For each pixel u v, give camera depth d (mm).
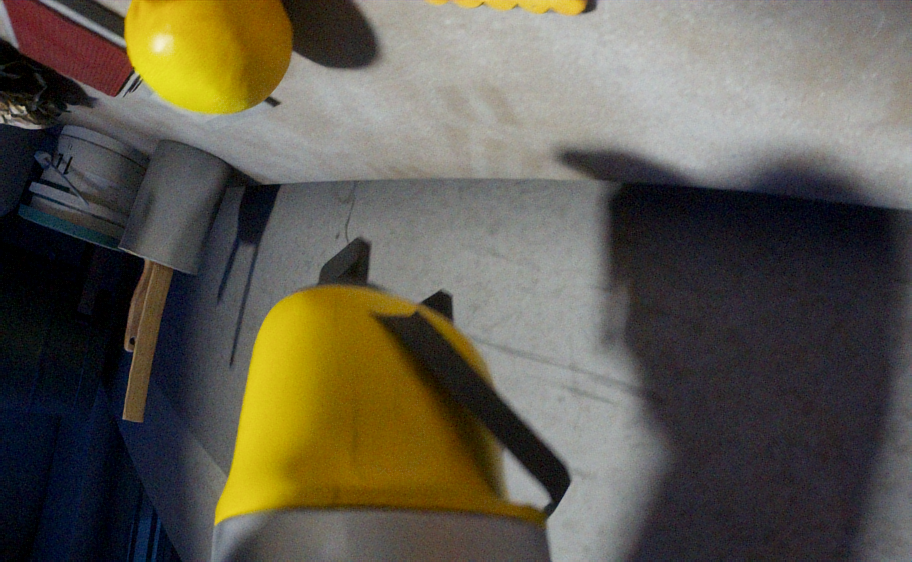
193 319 568
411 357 107
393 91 198
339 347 101
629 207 236
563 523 213
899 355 141
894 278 147
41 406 688
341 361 99
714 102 131
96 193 435
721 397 185
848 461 144
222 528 81
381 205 367
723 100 128
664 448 195
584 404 225
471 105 192
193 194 394
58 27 166
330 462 84
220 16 108
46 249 1268
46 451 1333
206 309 545
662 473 192
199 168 393
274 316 109
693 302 204
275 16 125
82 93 298
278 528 73
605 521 201
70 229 414
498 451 119
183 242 396
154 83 118
